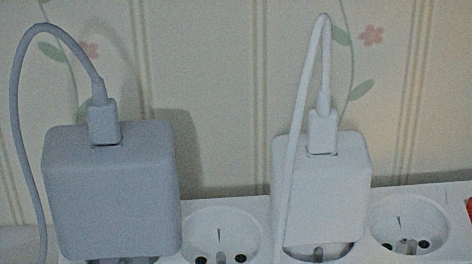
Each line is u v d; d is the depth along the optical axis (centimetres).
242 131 42.7
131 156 34.6
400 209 41.9
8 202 44.9
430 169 45.2
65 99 40.7
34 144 42.4
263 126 42.5
